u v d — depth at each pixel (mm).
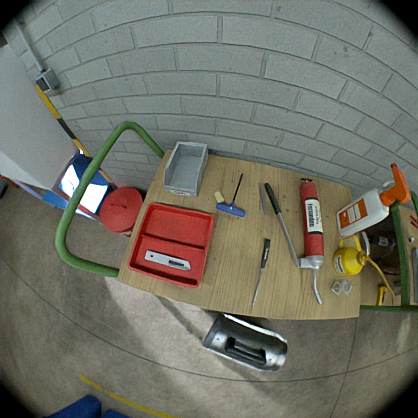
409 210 439
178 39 258
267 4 154
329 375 717
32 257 1183
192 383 799
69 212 302
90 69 326
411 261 341
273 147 516
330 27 149
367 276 624
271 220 465
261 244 435
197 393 757
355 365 702
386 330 779
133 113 493
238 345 686
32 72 283
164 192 511
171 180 522
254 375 814
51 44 214
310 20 155
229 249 432
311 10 135
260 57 268
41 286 1061
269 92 345
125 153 724
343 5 95
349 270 331
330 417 476
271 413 623
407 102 179
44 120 519
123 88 399
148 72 347
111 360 847
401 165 343
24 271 1105
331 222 455
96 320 989
